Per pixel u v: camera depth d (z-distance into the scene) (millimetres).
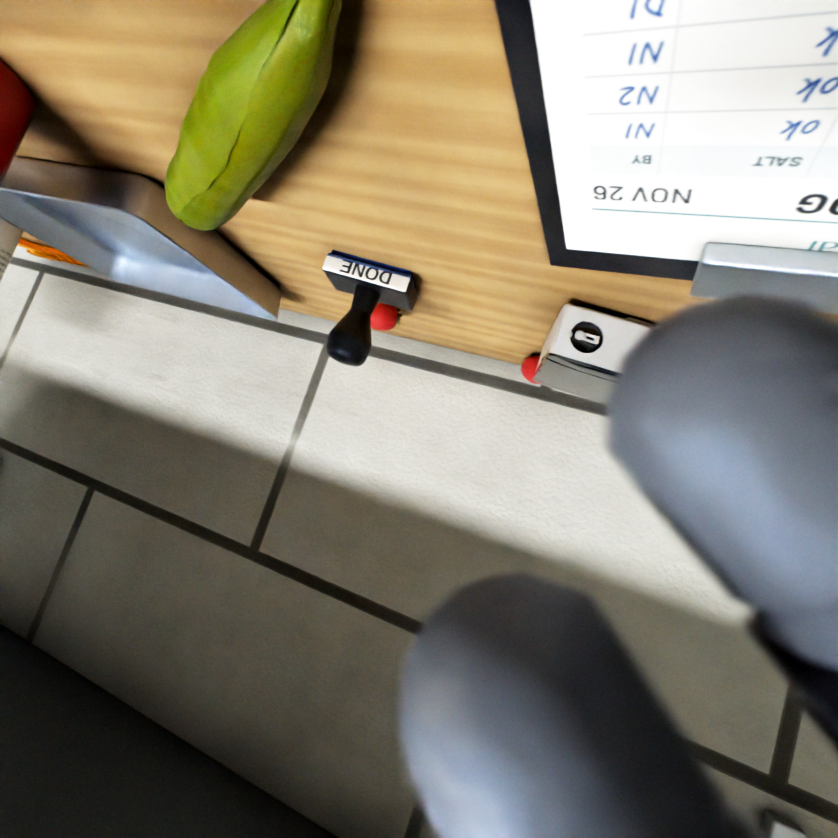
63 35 190
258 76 140
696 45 114
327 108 181
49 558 514
